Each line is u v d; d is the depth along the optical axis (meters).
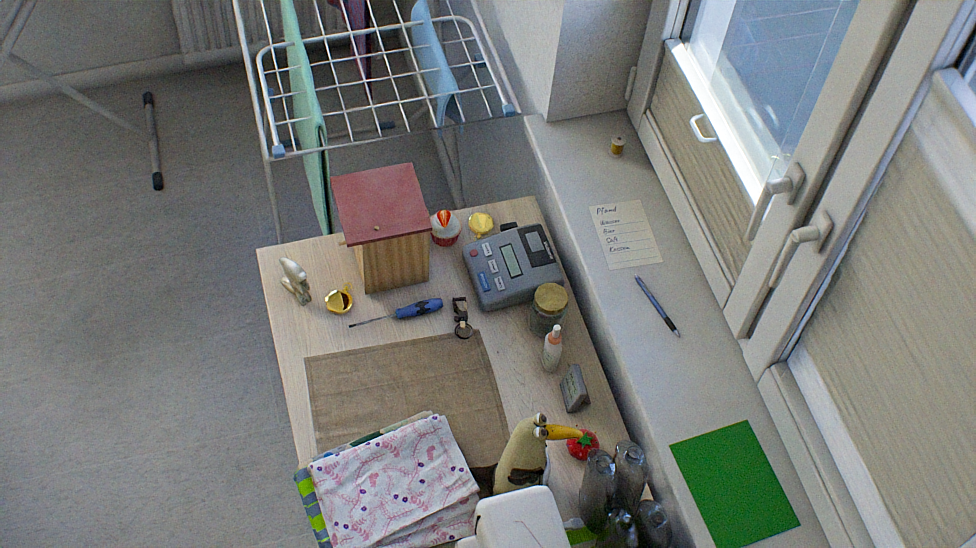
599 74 2.058
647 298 1.898
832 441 1.599
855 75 1.302
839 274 1.471
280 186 3.161
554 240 2.237
